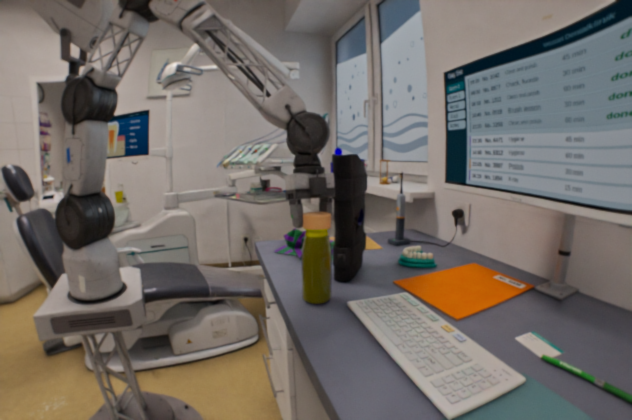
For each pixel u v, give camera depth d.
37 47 2.015
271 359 1.197
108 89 0.696
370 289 0.745
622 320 0.465
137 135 1.682
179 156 2.618
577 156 0.373
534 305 0.579
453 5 0.955
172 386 1.271
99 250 0.743
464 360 0.412
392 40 1.818
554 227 0.694
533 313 0.545
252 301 2.320
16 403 1.023
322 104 2.922
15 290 1.840
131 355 1.409
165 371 1.382
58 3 0.707
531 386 0.333
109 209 0.780
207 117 2.637
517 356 0.413
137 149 1.696
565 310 0.528
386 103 1.987
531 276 0.748
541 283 0.691
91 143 0.674
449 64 1.059
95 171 0.714
